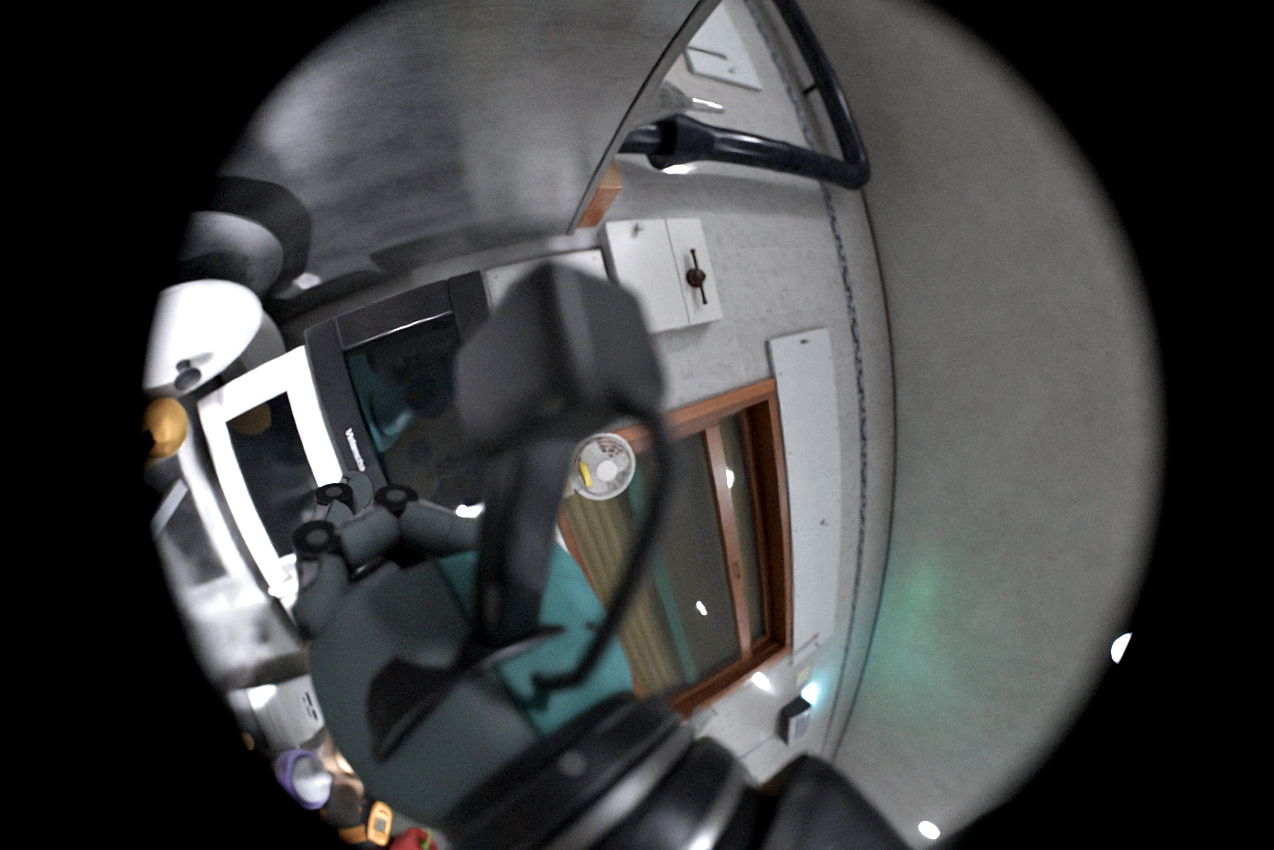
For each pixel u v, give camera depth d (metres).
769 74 0.980
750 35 0.903
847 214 1.272
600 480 0.871
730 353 1.083
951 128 0.752
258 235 0.175
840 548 1.583
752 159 0.818
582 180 0.514
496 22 0.142
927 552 1.601
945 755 1.387
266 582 0.291
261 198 0.177
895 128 0.972
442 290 0.357
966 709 1.284
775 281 1.125
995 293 0.935
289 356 0.289
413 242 0.509
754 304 1.098
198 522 0.188
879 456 1.616
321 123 0.150
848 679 2.164
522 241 0.726
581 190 0.553
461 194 0.424
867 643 2.138
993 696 1.103
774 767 2.046
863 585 1.823
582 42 0.198
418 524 0.078
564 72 0.237
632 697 0.056
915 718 1.727
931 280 1.197
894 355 1.538
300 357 0.298
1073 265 0.574
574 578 0.079
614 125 0.366
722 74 0.867
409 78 0.163
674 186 0.907
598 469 0.826
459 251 0.646
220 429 0.239
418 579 0.053
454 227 0.526
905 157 1.016
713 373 1.066
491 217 0.546
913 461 1.599
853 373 1.400
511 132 0.319
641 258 0.832
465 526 0.082
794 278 1.164
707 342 1.040
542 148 0.379
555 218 0.652
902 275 1.327
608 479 0.841
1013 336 0.920
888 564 1.910
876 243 1.382
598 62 0.233
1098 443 0.638
